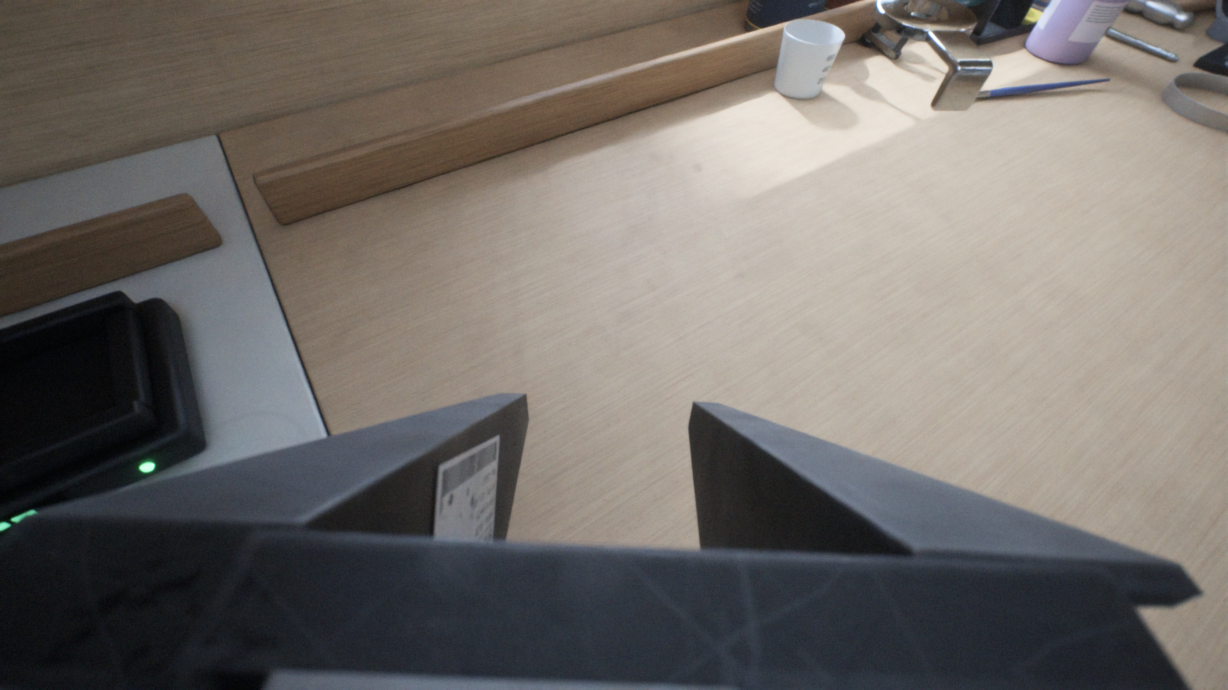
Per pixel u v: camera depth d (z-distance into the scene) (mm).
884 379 347
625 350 354
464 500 76
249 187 448
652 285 393
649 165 488
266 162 471
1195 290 410
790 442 77
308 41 492
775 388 339
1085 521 292
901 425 326
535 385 335
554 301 379
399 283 385
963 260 422
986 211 463
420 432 71
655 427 319
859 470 60
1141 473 311
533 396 329
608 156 495
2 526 251
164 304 334
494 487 96
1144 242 444
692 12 714
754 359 353
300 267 392
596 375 341
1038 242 439
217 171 460
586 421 320
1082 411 337
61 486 258
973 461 312
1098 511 296
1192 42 710
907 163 505
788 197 465
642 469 302
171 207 365
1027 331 377
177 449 280
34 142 433
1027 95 599
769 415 327
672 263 408
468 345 352
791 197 466
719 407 120
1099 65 655
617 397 331
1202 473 313
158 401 287
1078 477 308
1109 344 373
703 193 465
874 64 635
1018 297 398
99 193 436
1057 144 536
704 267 407
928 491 53
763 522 69
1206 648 255
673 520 284
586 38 651
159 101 460
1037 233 446
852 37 662
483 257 405
